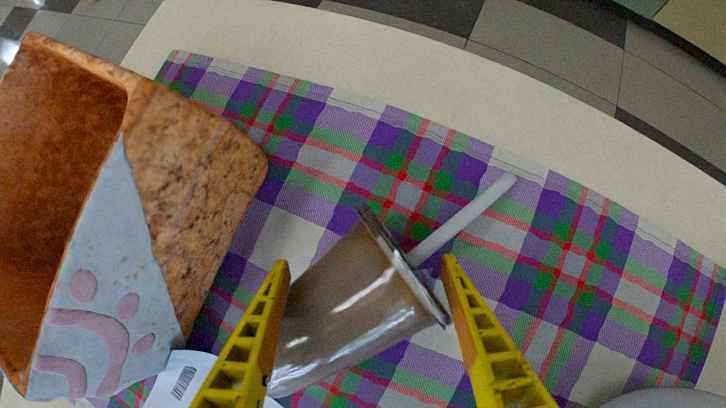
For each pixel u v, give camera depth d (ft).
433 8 3.460
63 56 0.440
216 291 0.633
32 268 0.515
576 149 0.618
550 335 0.558
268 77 0.705
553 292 0.574
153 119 0.340
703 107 2.955
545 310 0.570
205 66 0.735
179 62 0.749
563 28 3.283
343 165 0.652
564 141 0.623
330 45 0.709
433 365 0.573
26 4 4.813
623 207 0.584
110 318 0.376
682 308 0.533
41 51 0.411
